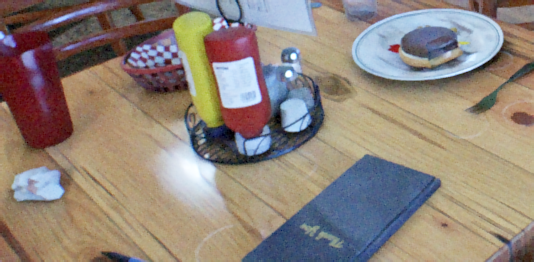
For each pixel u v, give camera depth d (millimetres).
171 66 1218
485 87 1206
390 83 1237
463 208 940
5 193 1028
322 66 1306
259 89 1033
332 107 1180
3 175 1067
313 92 1196
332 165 1040
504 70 1253
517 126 1099
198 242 913
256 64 1020
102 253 898
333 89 1230
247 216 952
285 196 984
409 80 1242
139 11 3247
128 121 1179
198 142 1113
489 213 929
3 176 1065
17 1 1613
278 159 1061
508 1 2393
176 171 1050
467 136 1084
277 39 1415
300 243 881
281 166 1045
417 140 1082
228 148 1094
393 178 983
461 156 1040
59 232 946
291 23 1009
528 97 1170
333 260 852
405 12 1490
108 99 1247
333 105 1185
